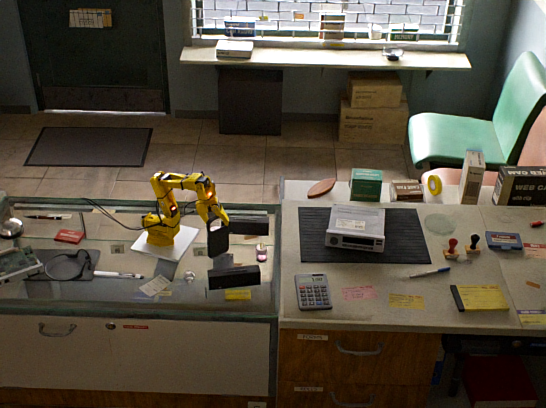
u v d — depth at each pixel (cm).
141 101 492.8
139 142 465.3
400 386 217.7
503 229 239.2
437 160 365.9
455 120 397.8
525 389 238.0
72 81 487.0
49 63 478.1
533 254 228.4
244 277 211.5
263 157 453.1
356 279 217.4
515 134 357.3
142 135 472.9
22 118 490.9
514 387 238.7
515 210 248.2
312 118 489.9
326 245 229.7
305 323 202.6
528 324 202.5
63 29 464.8
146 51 470.5
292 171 440.1
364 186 256.0
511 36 434.0
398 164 448.5
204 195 209.2
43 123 485.5
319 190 267.3
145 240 229.9
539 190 259.4
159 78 482.0
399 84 448.4
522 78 365.5
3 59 472.5
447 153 367.4
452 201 269.4
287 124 488.9
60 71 482.9
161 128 482.1
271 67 469.5
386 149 463.3
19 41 464.5
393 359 210.6
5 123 485.0
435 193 270.1
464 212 246.9
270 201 413.4
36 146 459.4
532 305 209.0
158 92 488.2
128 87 486.8
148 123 487.5
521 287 215.4
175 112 490.7
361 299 210.1
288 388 220.0
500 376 242.5
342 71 469.5
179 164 445.0
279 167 443.6
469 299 209.2
